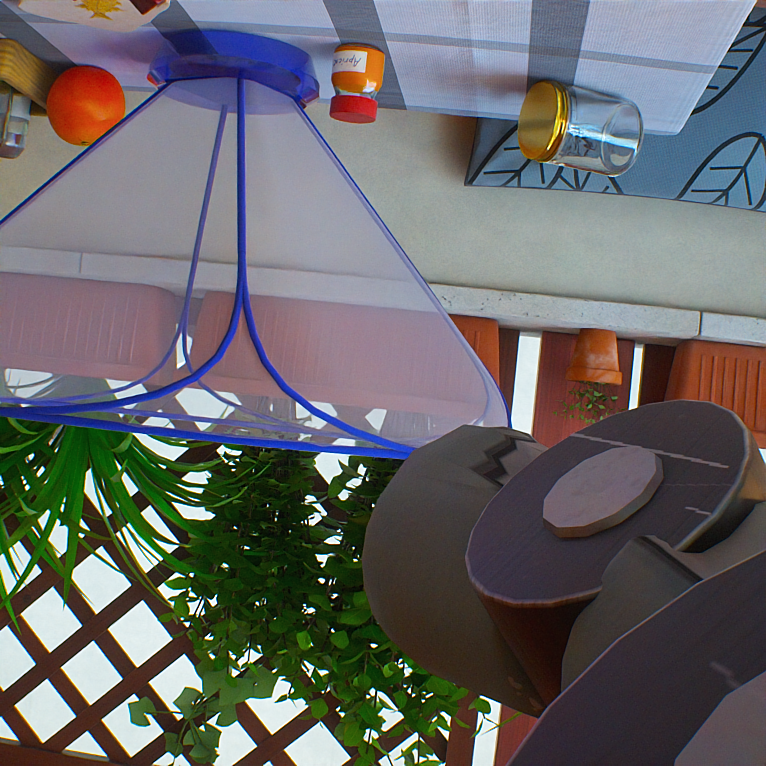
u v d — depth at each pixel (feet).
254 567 6.291
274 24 3.337
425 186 6.056
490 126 5.802
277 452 6.346
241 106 3.353
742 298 5.898
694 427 0.214
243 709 6.879
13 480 6.436
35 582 6.985
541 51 3.323
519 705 0.232
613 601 0.185
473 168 5.903
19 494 6.451
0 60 3.667
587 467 0.219
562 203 5.992
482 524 0.225
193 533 6.389
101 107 3.883
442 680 6.093
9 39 3.673
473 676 0.237
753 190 5.644
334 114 3.466
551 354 6.593
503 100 3.897
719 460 0.201
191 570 6.249
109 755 6.941
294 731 6.821
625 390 6.551
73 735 6.936
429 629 0.242
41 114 4.154
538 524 0.215
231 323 2.785
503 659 0.225
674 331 5.860
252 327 2.793
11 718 7.002
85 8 3.222
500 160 5.818
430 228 6.047
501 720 6.553
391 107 4.147
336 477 6.641
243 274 2.900
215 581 6.917
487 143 5.833
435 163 6.055
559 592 0.194
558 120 3.486
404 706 6.214
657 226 5.947
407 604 0.247
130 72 3.998
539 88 3.588
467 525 0.234
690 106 3.668
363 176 6.085
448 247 6.036
